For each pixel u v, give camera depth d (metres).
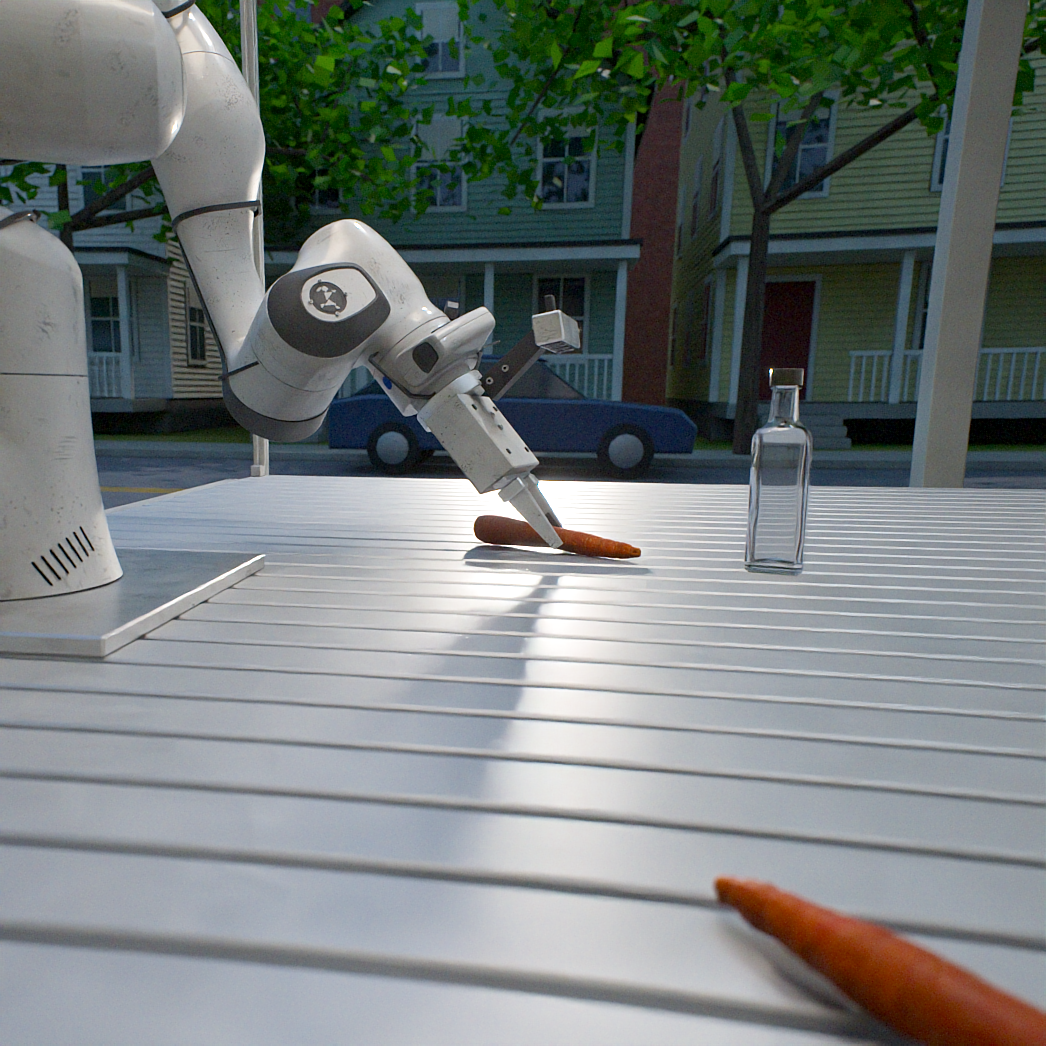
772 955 0.262
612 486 1.471
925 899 0.292
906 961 0.227
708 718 0.443
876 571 0.800
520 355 0.866
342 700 0.463
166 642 0.566
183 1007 0.238
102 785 0.366
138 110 0.629
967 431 2.933
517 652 0.548
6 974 0.252
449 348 0.820
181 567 0.733
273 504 1.229
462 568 0.801
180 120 0.664
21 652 0.541
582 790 0.362
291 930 0.270
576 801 0.353
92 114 0.619
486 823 0.334
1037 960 0.265
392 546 0.909
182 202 0.907
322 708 0.451
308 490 1.392
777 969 0.256
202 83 0.868
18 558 0.622
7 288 0.609
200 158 0.879
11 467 0.620
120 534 0.971
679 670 0.517
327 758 0.391
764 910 0.259
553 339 0.824
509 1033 0.229
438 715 0.443
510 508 1.200
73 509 0.649
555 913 0.279
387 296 0.871
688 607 0.670
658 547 0.912
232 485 1.453
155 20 0.627
